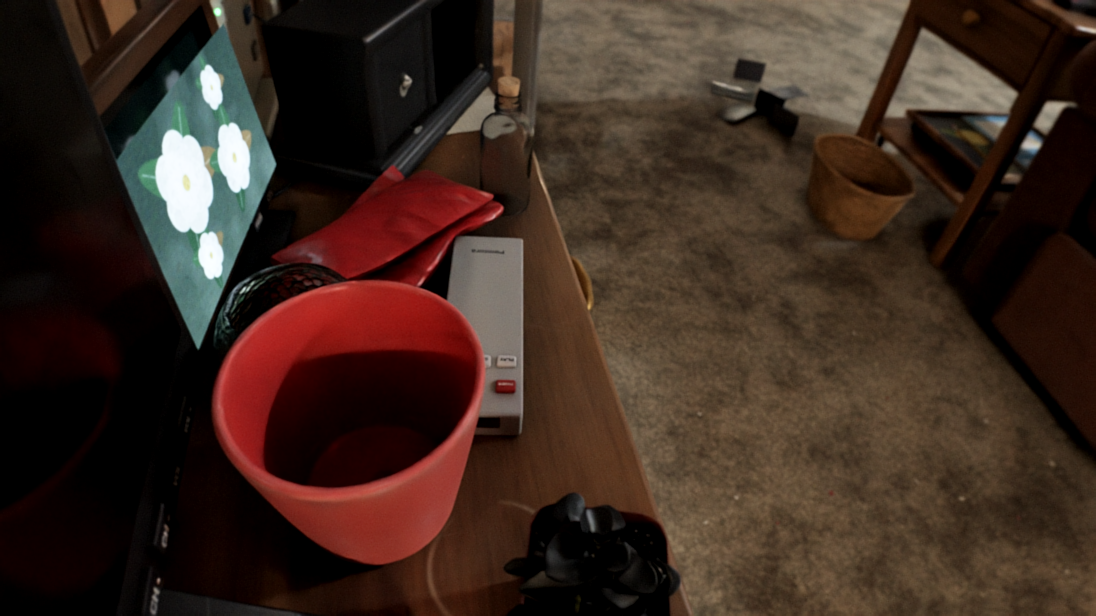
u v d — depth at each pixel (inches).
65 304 6.48
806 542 37.33
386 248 15.66
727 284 53.80
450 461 9.19
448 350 11.13
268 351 10.44
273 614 8.79
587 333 15.81
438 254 16.26
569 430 13.69
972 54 50.60
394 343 11.75
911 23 56.86
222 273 14.18
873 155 61.84
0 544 4.90
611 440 13.58
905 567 36.39
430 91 21.58
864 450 42.43
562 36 90.45
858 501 39.54
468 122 22.91
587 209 60.13
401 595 10.94
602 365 15.08
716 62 88.10
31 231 5.90
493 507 12.28
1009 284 47.58
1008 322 45.45
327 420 12.34
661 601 9.21
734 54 90.87
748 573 35.74
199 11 14.29
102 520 6.78
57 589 5.67
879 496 39.89
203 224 13.43
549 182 63.00
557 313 16.24
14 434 5.34
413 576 11.20
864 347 49.56
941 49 103.47
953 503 39.73
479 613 10.82
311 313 10.88
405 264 16.06
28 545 5.31
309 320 10.92
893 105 83.50
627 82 80.92
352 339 11.59
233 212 14.91
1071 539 37.99
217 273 13.94
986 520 38.89
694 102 78.24
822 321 51.39
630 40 91.33
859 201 55.91
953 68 97.27
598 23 95.34
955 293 55.38
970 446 43.17
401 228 16.18
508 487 12.61
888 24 109.69
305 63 17.69
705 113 76.27
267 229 17.19
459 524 11.97
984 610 34.53
